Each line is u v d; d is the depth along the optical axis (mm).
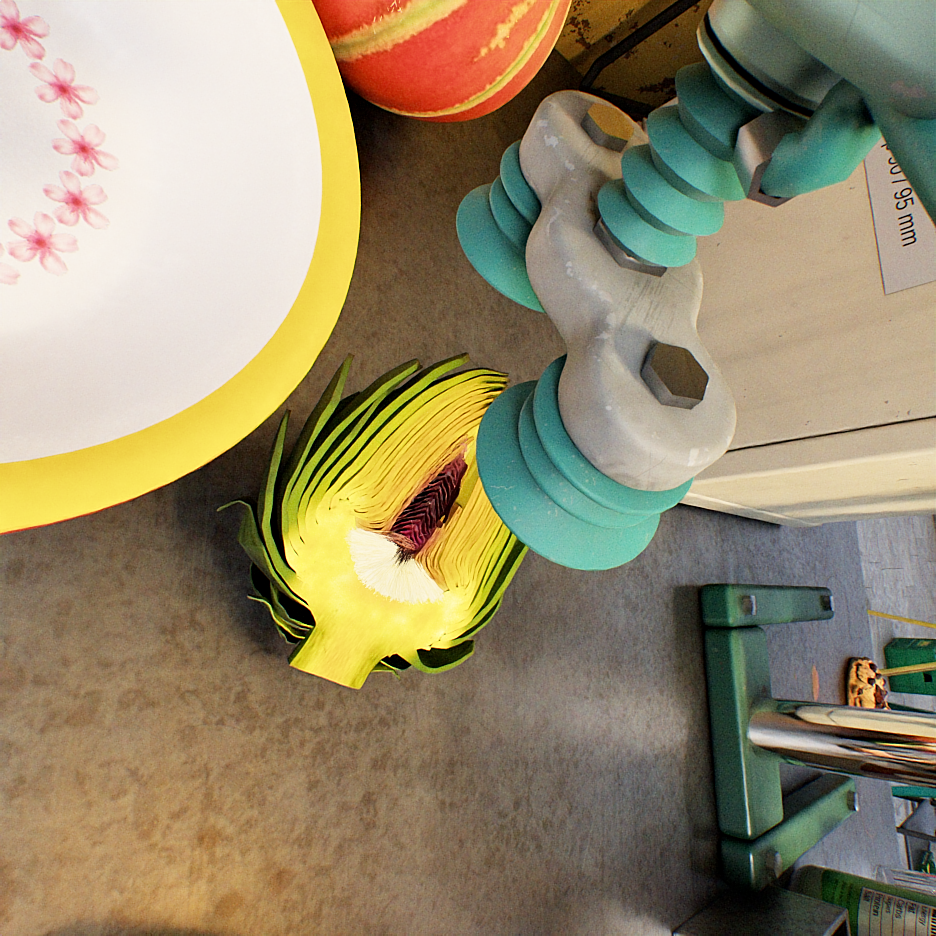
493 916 255
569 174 94
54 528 169
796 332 314
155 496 189
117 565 178
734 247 344
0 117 171
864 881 427
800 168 60
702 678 409
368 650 200
